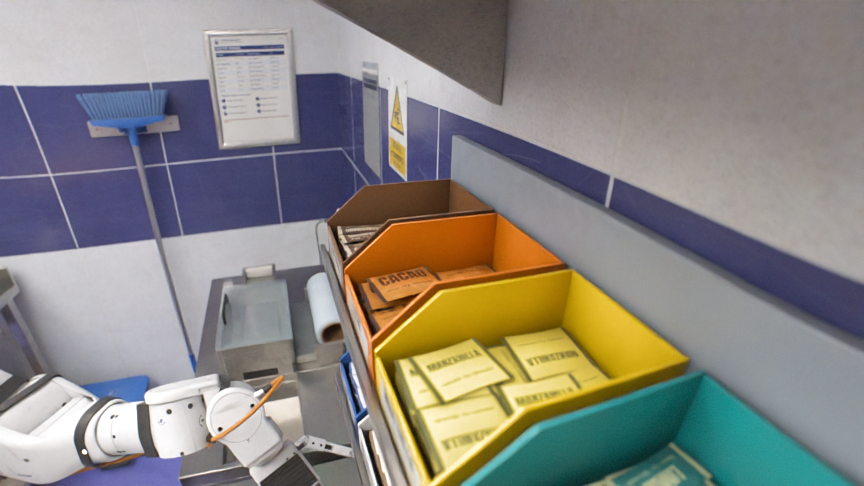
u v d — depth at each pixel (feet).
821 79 0.709
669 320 1.042
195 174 5.809
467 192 2.063
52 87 4.806
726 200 0.912
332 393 3.878
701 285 0.939
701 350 0.957
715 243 0.954
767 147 0.809
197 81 5.313
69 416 2.001
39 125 4.921
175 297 6.231
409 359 1.246
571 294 1.387
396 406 1.087
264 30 5.287
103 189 5.467
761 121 0.812
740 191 0.877
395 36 1.546
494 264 1.894
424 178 2.917
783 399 0.783
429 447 1.006
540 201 1.536
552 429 0.809
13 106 4.765
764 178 0.824
